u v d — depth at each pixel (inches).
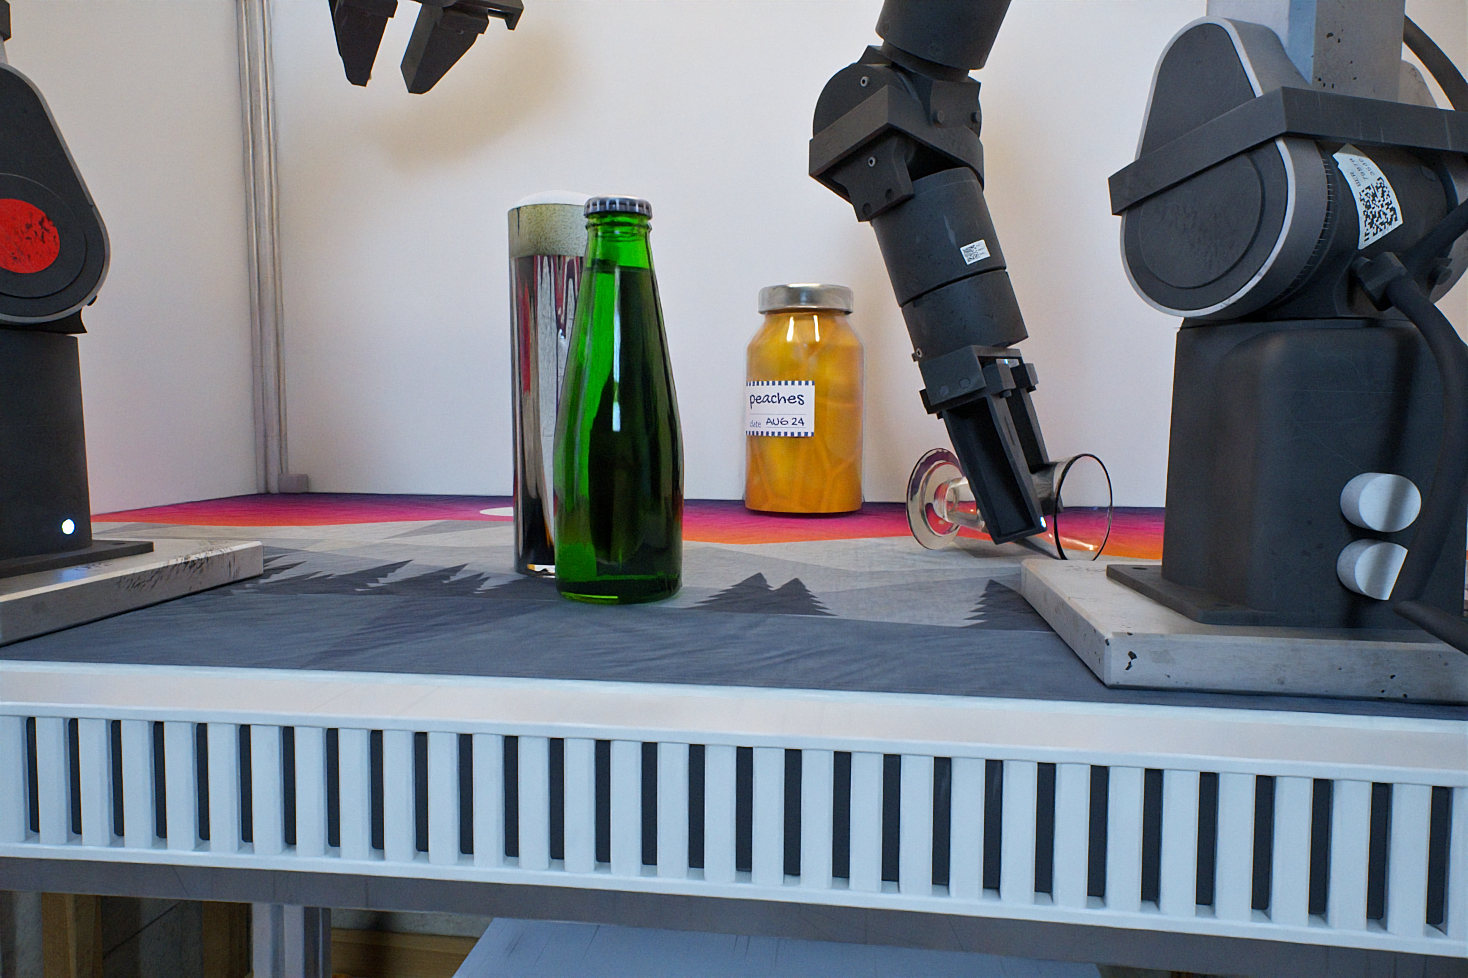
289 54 35.60
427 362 35.87
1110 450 33.10
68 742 11.04
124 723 10.81
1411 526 11.28
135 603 15.12
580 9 34.17
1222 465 12.40
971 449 19.34
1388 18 12.50
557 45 34.36
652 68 34.01
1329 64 12.09
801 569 19.44
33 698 11.06
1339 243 11.83
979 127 20.56
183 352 32.30
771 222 33.92
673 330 34.64
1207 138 12.02
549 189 34.80
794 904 11.66
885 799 9.94
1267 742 9.78
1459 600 11.34
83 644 13.06
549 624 14.30
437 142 35.18
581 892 11.98
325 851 10.71
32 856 11.03
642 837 10.30
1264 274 11.55
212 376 33.73
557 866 10.42
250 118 35.21
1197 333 12.92
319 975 37.11
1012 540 19.15
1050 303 32.97
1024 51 32.46
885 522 27.93
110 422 29.25
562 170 34.69
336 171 35.73
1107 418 33.03
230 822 10.75
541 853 10.33
